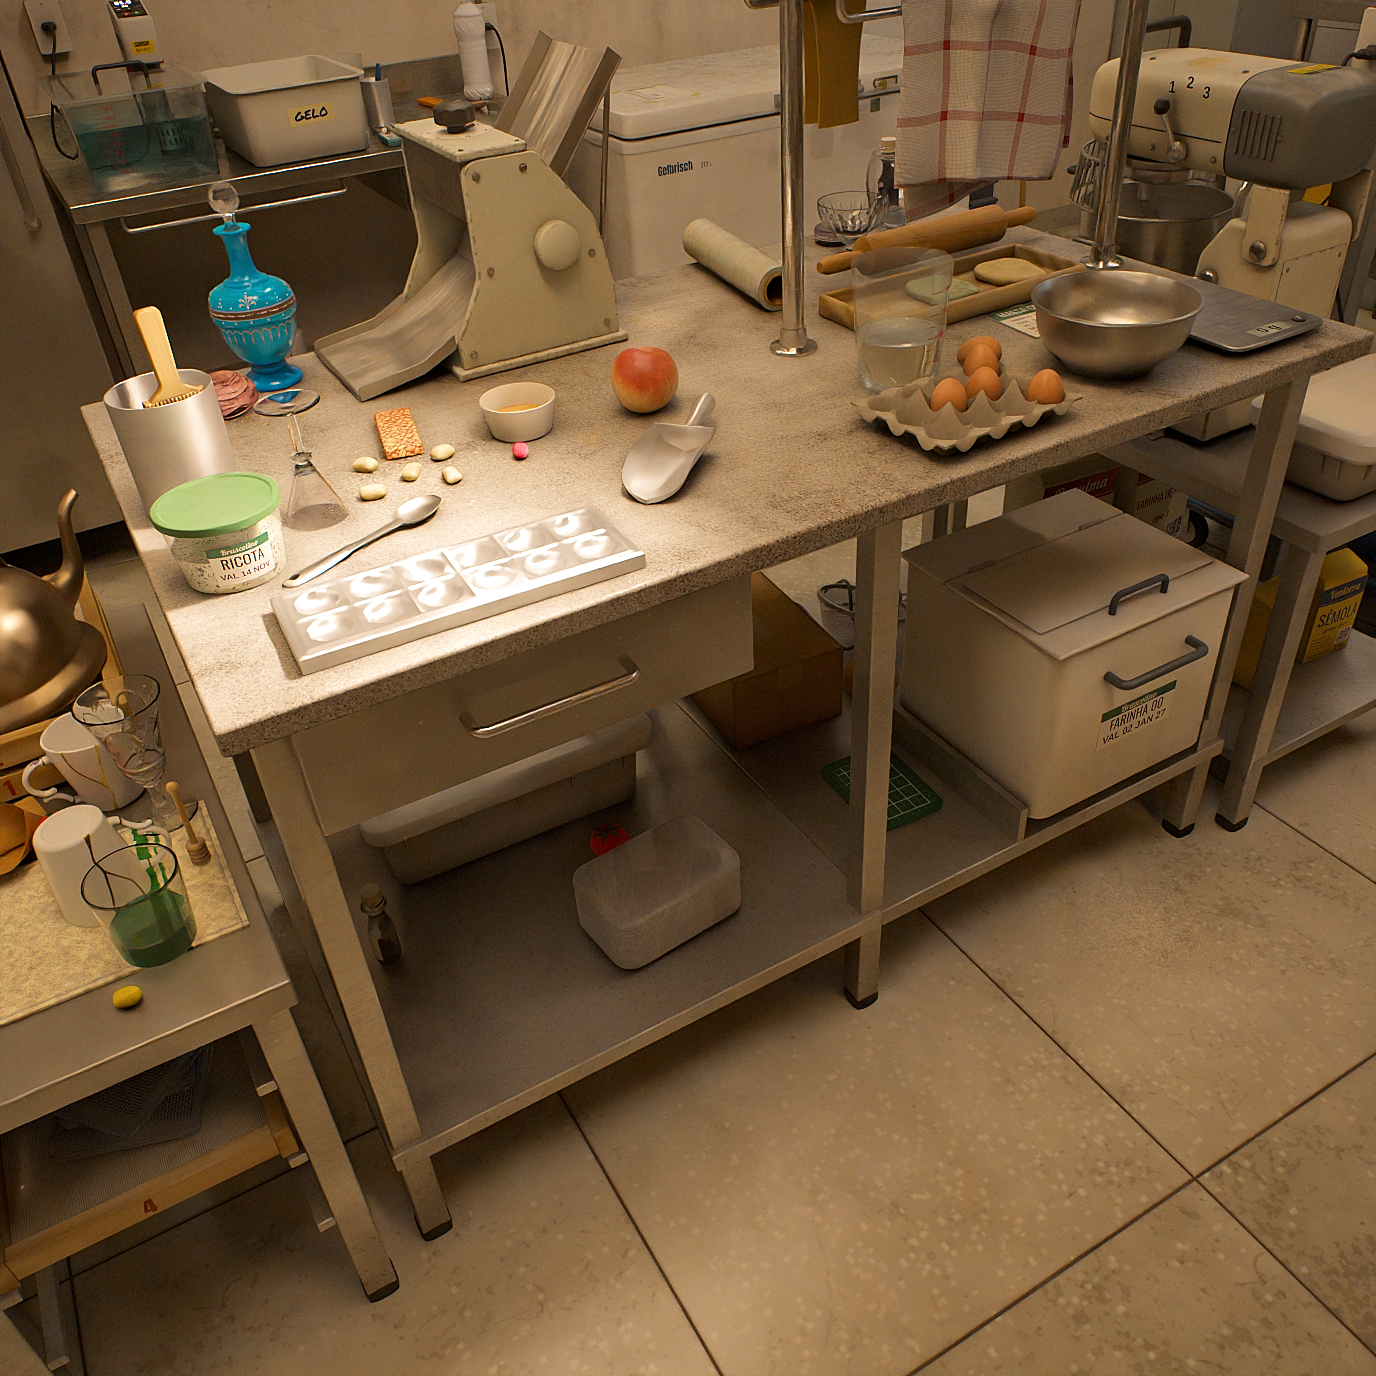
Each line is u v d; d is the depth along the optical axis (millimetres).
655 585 1138
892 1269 1499
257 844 2202
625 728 1894
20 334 2645
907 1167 1609
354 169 2904
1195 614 1710
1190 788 2011
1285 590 1813
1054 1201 1559
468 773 1174
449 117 1495
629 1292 1495
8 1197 1266
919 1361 1409
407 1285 1518
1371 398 1820
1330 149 1737
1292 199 4346
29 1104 1071
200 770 1424
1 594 1357
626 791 1905
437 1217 1548
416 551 1209
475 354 1564
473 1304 1494
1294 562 1782
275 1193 1632
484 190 1468
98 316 3361
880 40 3791
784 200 1480
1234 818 2064
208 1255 1566
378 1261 1465
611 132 3165
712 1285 1496
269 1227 1592
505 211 1493
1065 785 1762
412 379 1551
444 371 1606
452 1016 1596
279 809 1116
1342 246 1866
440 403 1517
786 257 1519
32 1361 1253
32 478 2802
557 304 1590
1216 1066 1708
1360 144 1764
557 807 1848
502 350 1583
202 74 2971
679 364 1578
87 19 3019
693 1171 1623
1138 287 1508
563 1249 1545
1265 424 1645
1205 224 1974
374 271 3681
